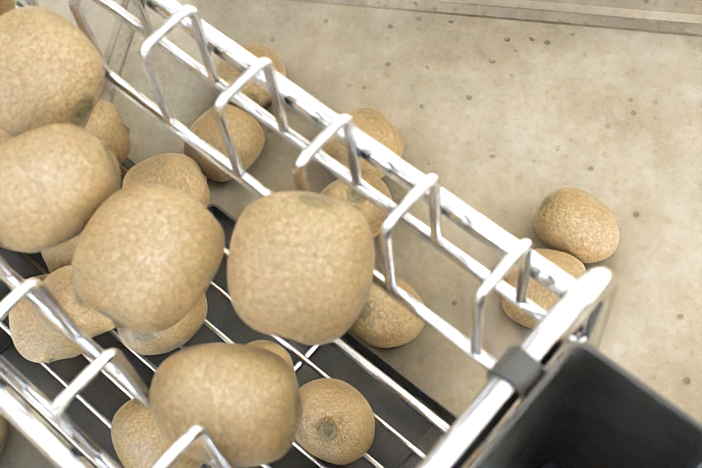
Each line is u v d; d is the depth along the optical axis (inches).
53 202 14.24
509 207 27.29
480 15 30.18
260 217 13.66
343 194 25.64
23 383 14.62
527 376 12.14
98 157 14.53
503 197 27.43
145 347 23.36
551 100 28.61
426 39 29.84
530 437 13.52
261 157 28.57
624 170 27.49
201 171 25.69
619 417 13.07
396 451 24.17
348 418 21.79
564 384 13.16
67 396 12.74
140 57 15.10
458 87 29.04
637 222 26.81
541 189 27.44
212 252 14.28
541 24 29.75
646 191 27.17
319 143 14.03
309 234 13.39
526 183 27.56
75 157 14.30
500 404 12.09
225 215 26.95
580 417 14.01
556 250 25.29
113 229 14.06
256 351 14.13
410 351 25.78
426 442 24.21
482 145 28.17
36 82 15.24
